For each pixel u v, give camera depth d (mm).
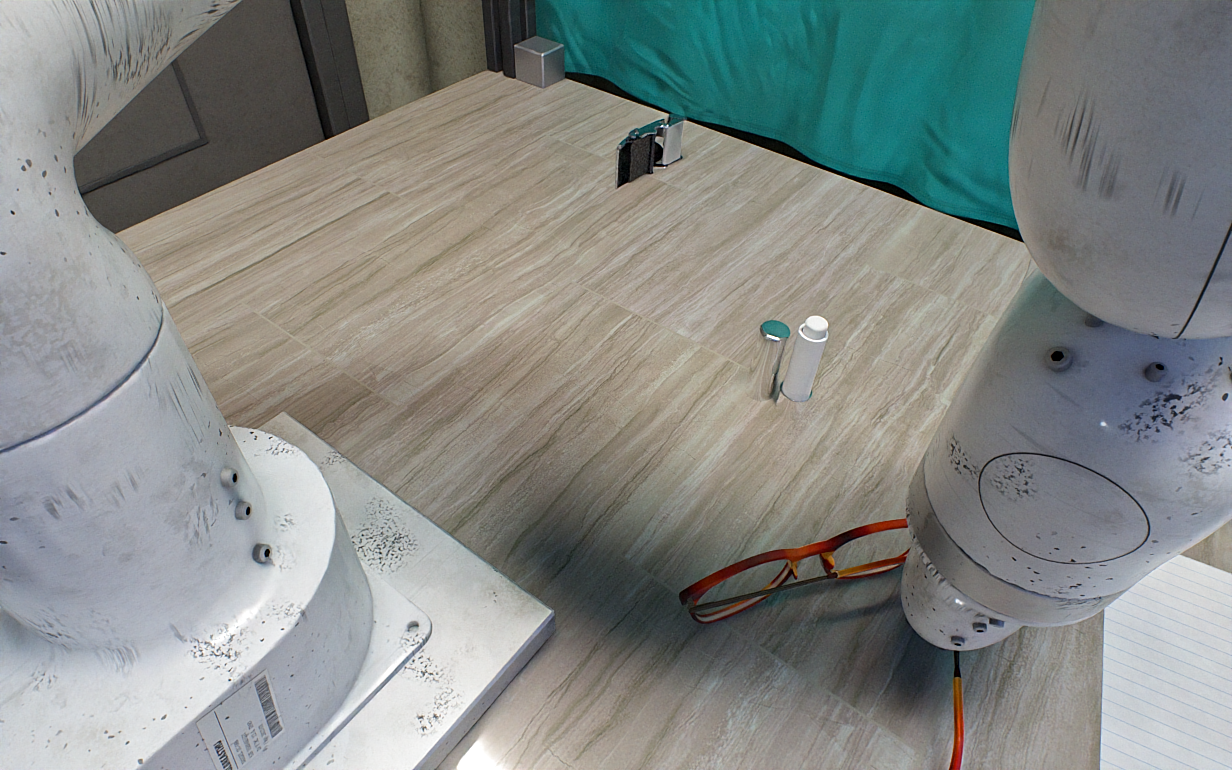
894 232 588
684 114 718
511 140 670
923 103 588
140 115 755
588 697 317
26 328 149
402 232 559
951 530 236
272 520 258
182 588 218
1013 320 202
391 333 478
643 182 626
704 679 325
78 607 201
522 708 313
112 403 174
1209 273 128
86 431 171
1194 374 170
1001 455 198
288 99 884
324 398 435
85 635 211
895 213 608
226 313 485
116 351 171
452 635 315
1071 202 138
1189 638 347
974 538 226
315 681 262
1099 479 180
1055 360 180
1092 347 179
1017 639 344
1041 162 142
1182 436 168
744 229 581
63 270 153
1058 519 195
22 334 149
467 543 369
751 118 691
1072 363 180
